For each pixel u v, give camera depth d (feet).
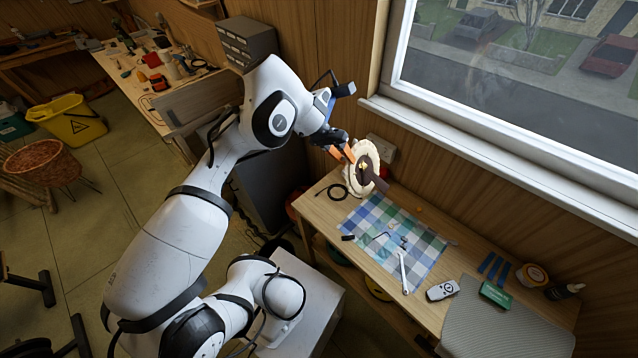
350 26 2.685
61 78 11.021
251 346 2.893
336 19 2.764
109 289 0.990
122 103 10.750
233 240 6.368
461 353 2.342
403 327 3.845
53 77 10.827
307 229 4.216
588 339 2.880
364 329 5.001
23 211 7.184
